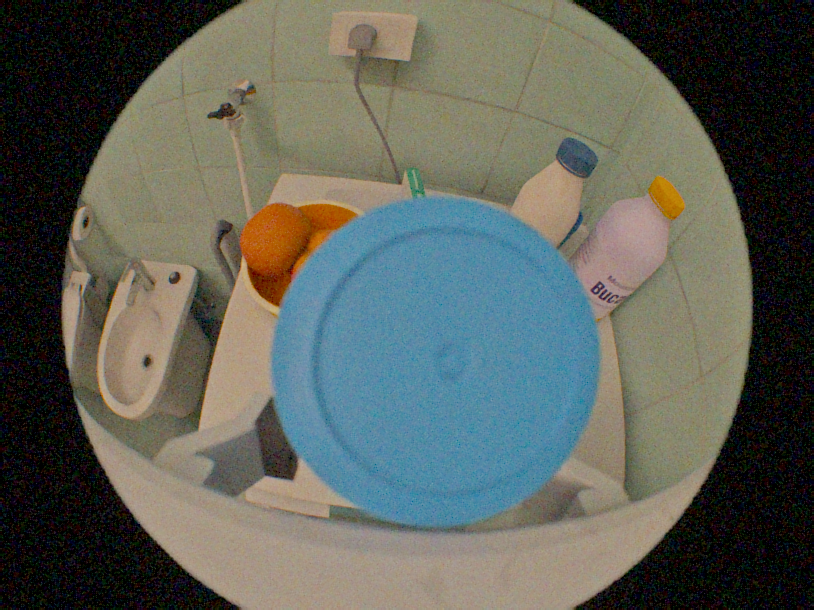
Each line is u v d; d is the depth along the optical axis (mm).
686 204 337
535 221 360
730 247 238
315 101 485
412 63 421
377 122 526
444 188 653
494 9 311
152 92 373
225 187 656
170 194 658
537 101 453
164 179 611
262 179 642
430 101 483
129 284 852
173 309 848
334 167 618
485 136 535
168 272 901
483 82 440
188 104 444
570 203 333
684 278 350
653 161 406
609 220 347
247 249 355
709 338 286
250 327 416
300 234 374
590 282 399
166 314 836
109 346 757
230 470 66
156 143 509
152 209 697
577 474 65
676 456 295
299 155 590
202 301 1146
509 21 327
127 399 770
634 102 392
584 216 648
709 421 246
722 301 262
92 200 599
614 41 281
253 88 442
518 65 400
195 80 397
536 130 506
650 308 428
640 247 317
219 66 386
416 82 452
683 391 323
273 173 629
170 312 842
